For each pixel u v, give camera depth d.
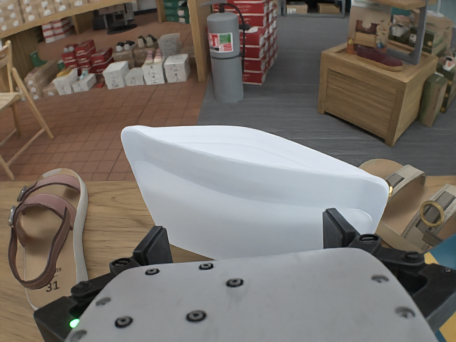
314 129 1.841
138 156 0.241
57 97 2.643
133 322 0.071
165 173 0.233
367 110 1.679
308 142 1.748
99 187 0.383
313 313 0.067
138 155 0.241
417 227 0.243
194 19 2.110
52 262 0.228
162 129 0.226
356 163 1.580
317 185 0.181
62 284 0.253
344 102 1.788
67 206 0.306
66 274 0.261
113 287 0.096
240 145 0.220
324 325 0.061
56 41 4.719
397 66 1.503
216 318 0.069
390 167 0.335
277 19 3.931
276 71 2.524
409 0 1.274
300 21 3.820
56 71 3.032
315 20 3.849
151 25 4.309
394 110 1.524
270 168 0.181
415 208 0.291
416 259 0.108
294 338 0.058
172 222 0.255
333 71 1.737
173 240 0.279
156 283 0.094
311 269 0.091
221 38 1.852
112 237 0.320
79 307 0.113
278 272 0.092
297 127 1.869
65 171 0.378
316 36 3.260
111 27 4.207
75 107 2.405
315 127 1.856
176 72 2.461
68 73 2.585
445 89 1.708
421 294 0.088
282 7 4.351
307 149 0.192
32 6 2.036
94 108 2.335
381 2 1.258
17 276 0.213
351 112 1.785
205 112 2.088
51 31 4.680
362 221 0.188
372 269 0.086
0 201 0.378
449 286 0.087
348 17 4.021
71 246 0.283
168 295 0.085
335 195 0.183
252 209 0.204
